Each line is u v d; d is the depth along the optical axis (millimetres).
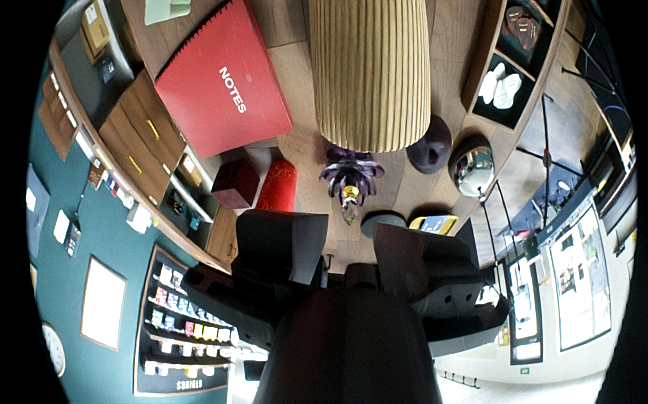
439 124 165
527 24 62
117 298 533
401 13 69
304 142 254
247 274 69
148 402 498
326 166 285
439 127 164
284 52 163
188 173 1189
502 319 52
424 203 325
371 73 88
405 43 77
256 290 70
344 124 111
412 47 81
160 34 117
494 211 1915
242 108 202
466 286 54
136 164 607
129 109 515
